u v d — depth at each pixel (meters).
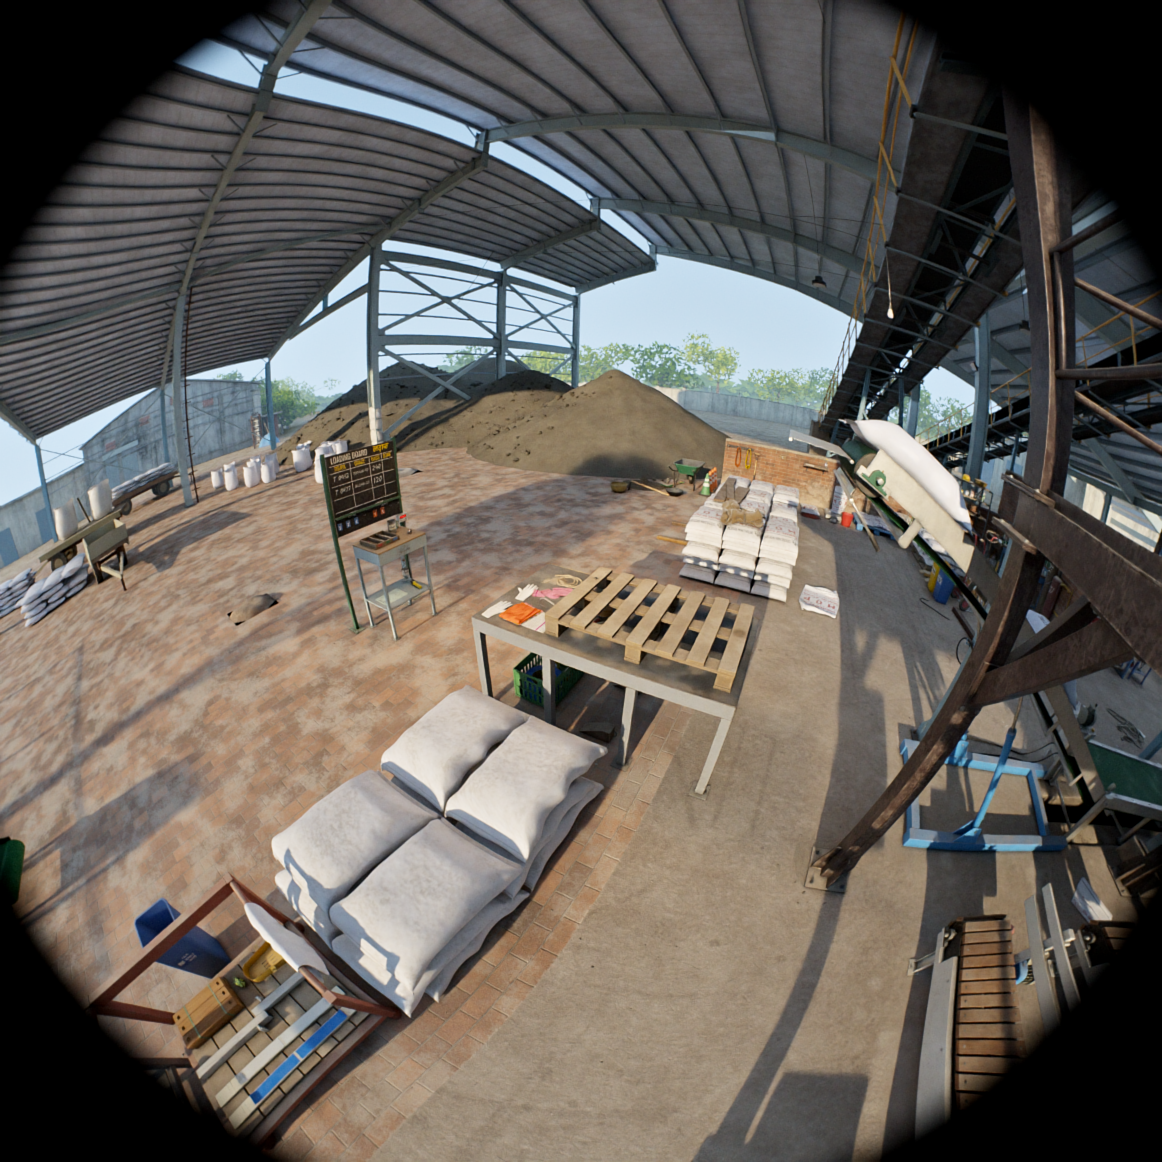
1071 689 0.994
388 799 1.709
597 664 2.387
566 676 3.525
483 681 3.034
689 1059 0.798
